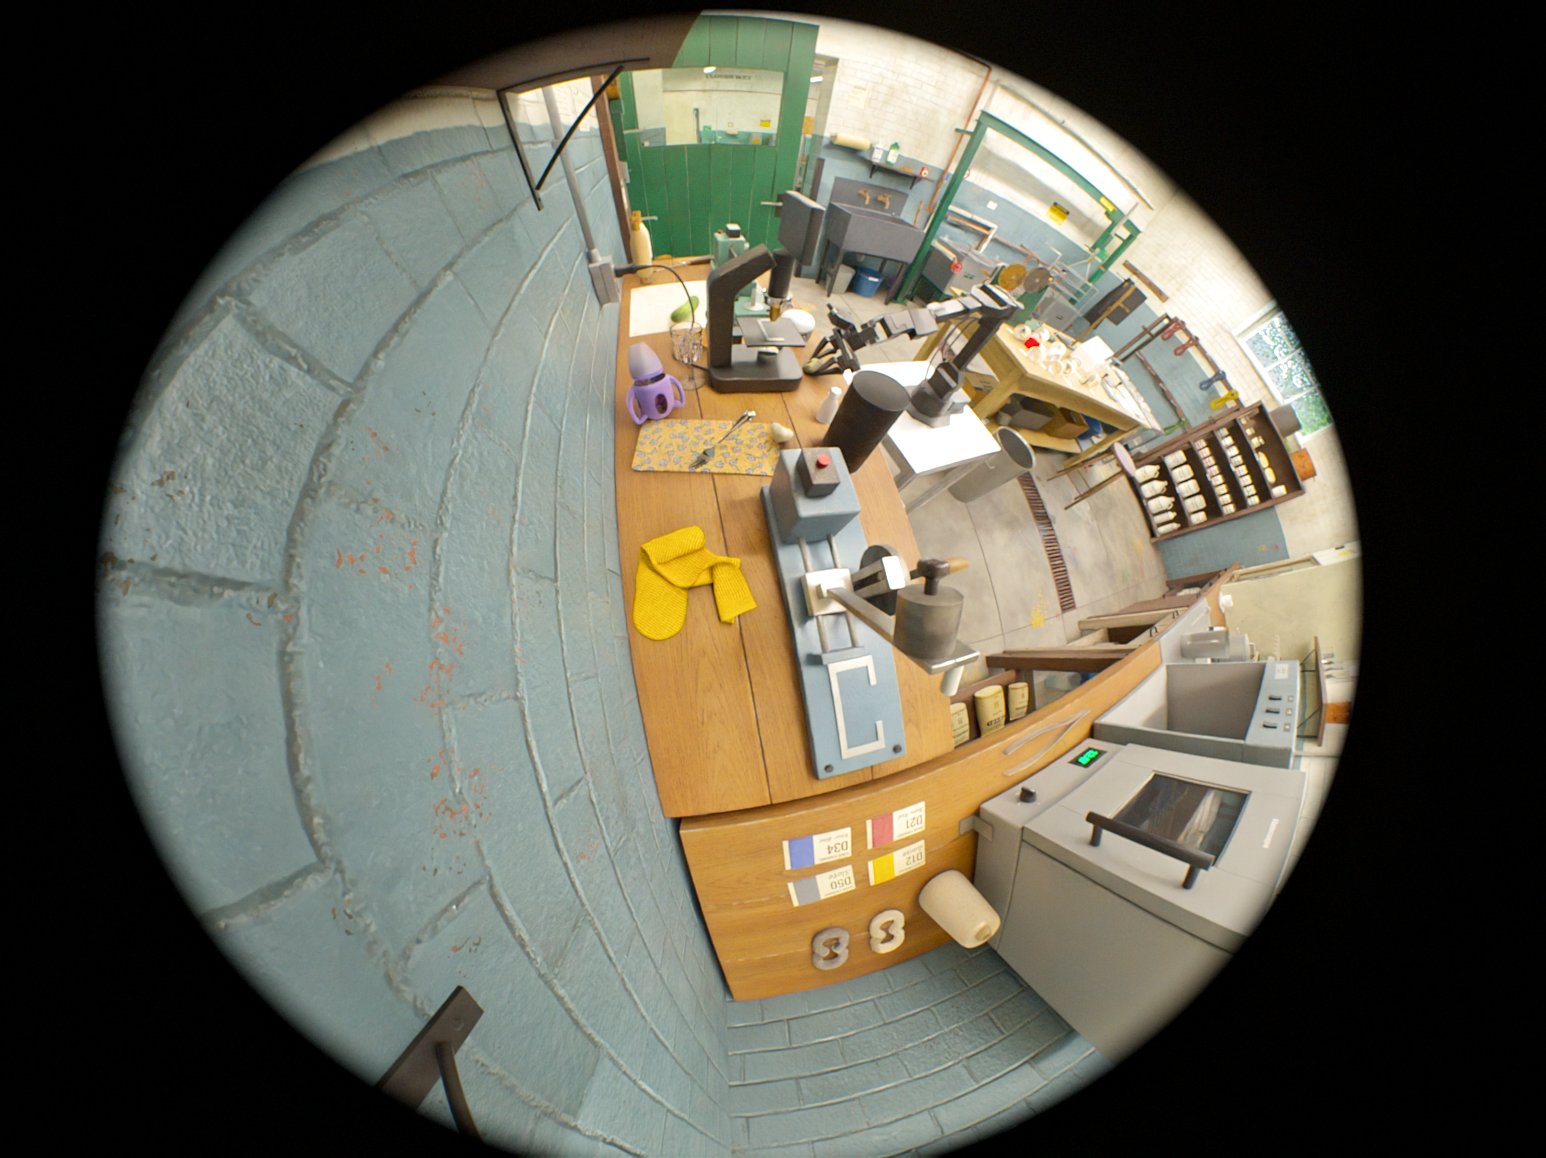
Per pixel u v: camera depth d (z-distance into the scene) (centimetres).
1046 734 46.8
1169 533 141.7
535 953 9.0
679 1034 14.1
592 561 38.1
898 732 44.0
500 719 15.9
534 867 13.3
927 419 74.6
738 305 61.5
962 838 42.6
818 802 46.2
